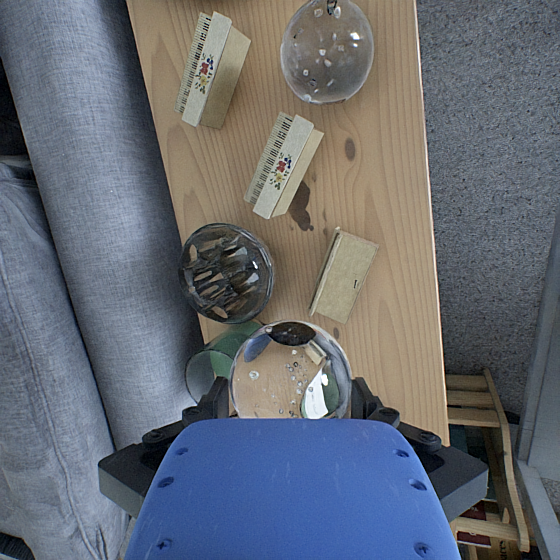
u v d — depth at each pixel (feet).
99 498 1.575
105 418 1.689
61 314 1.515
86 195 1.372
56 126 1.337
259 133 1.298
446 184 3.011
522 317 3.083
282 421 0.542
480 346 3.257
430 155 2.994
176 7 1.278
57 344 1.461
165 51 1.333
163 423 1.585
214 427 0.524
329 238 1.314
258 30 1.210
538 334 2.492
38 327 1.409
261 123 1.287
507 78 2.697
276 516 0.337
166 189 1.617
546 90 2.641
